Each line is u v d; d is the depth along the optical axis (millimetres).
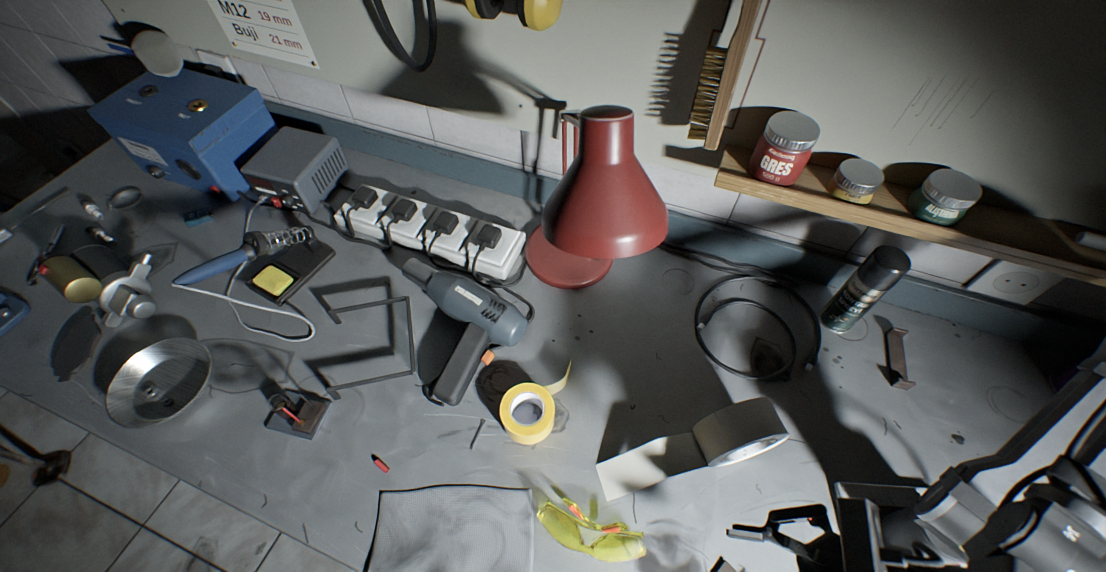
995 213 619
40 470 1518
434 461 698
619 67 677
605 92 716
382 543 636
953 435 714
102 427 731
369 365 787
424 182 1036
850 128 621
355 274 895
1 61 1457
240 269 899
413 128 987
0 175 2350
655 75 666
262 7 843
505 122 836
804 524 647
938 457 696
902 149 616
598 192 457
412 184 1033
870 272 700
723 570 613
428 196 1011
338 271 899
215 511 1468
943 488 532
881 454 699
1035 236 596
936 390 755
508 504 662
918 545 413
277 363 790
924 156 613
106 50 1195
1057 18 466
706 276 886
